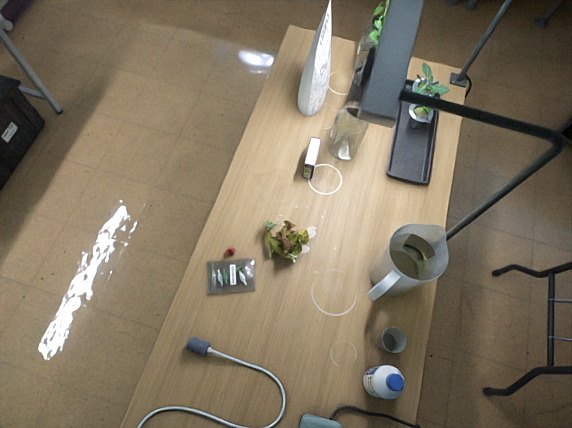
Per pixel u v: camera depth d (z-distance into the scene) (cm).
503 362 167.2
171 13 239.4
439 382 163.0
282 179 107.2
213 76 221.6
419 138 113.9
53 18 233.8
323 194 105.9
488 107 221.0
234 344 89.9
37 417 152.0
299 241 95.6
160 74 220.6
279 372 87.9
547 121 218.9
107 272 175.3
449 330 171.6
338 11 246.1
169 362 87.8
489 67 232.9
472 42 240.4
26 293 170.3
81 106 209.8
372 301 95.1
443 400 160.4
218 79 220.9
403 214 104.6
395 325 93.0
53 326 165.4
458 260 184.5
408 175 108.9
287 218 102.7
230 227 101.1
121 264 177.0
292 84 120.3
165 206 189.1
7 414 152.0
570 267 136.3
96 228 183.2
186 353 88.7
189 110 211.7
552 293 141.5
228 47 230.6
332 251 99.7
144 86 216.8
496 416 158.9
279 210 103.5
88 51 225.0
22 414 152.2
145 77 219.3
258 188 105.8
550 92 227.3
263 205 103.9
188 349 87.2
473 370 165.4
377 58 60.7
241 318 92.2
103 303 169.9
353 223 102.9
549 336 135.6
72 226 183.1
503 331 172.4
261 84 220.8
